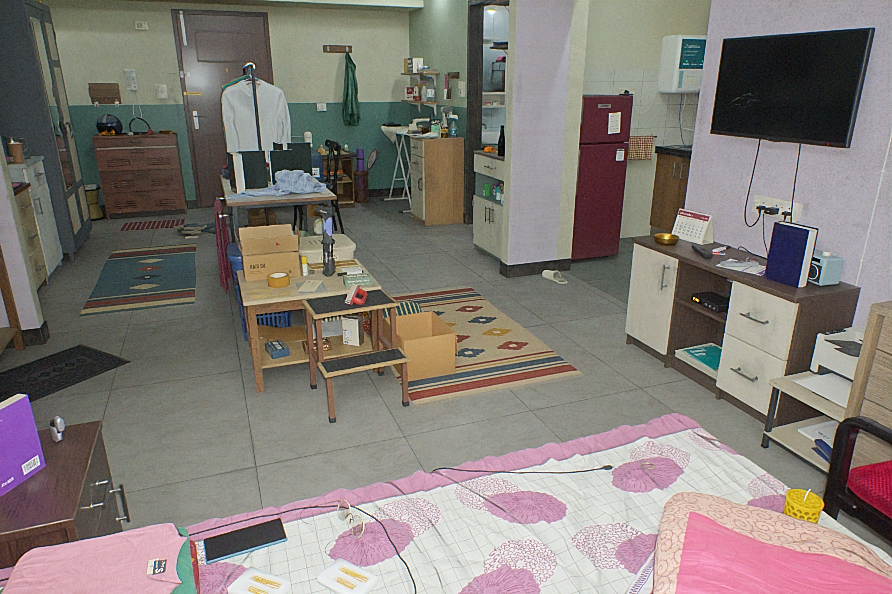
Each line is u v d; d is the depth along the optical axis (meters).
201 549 1.279
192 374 3.142
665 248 3.090
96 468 1.611
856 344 2.434
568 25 4.226
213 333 3.647
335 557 1.258
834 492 1.563
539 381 3.076
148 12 6.398
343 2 6.529
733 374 2.765
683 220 3.268
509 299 4.219
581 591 1.174
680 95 5.595
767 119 2.705
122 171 6.458
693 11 5.373
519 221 4.567
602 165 4.819
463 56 5.984
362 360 2.737
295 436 2.599
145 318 3.873
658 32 5.314
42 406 2.833
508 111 4.342
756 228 2.987
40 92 4.611
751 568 0.873
